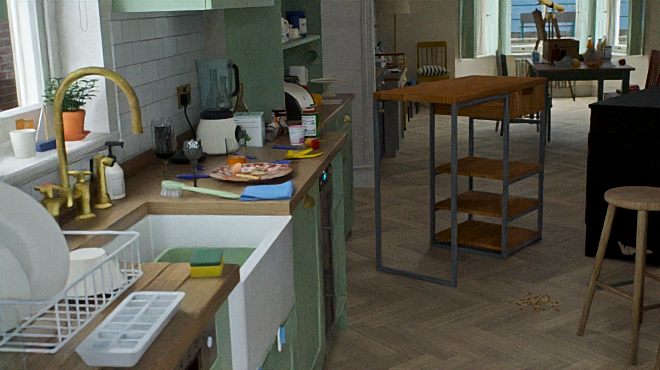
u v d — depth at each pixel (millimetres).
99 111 2589
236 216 2353
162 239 2402
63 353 1355
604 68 7765
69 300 1600
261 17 3842
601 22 11297
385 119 7606
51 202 2018
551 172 6842
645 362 3299
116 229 2182
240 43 3884
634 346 3270
